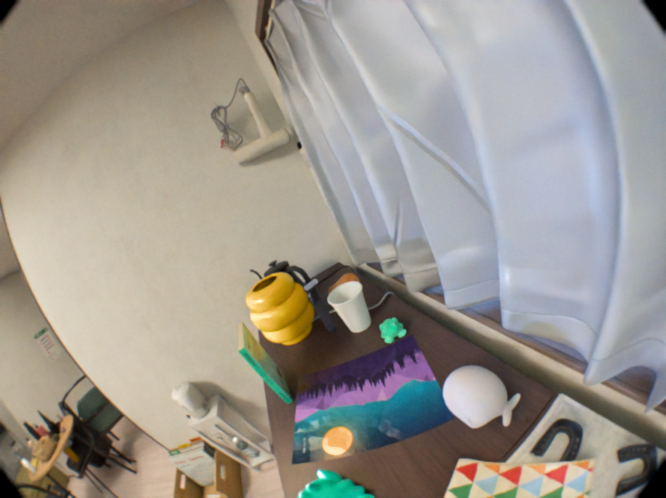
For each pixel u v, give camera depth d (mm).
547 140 157
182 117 715
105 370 710
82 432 787
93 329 679
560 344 225
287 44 476
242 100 783
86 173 594
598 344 125
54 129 466
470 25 144
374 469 227
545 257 210
